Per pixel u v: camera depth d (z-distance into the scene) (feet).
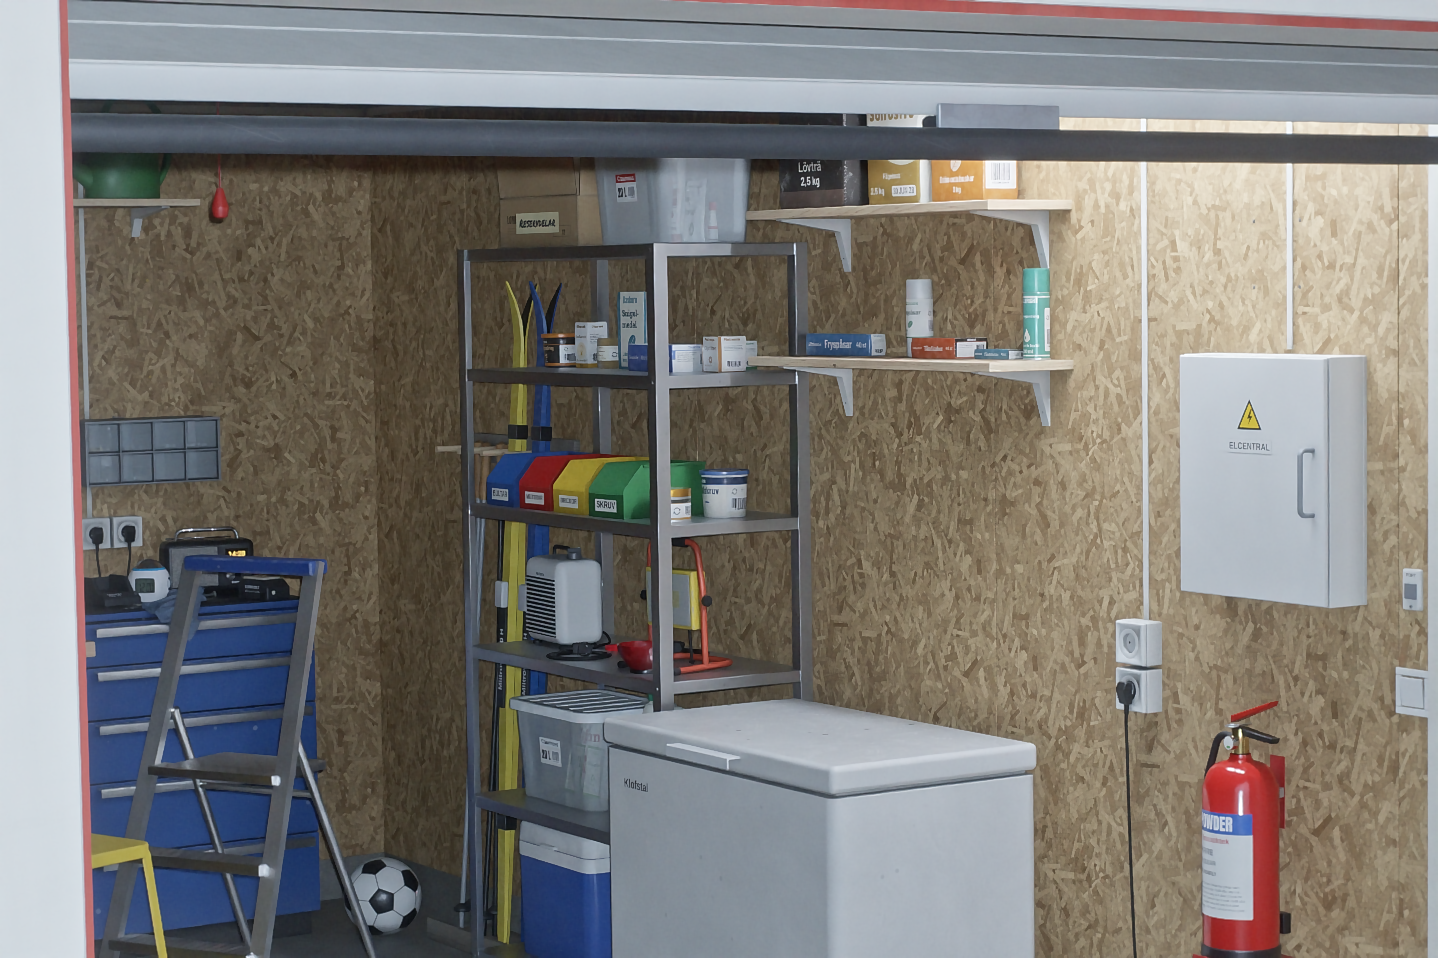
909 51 12.233
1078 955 21.285
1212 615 19.954
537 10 10.555
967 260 21.968
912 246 22.516
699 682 23.341
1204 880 19.333
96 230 28.488
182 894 27.642
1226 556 19.296
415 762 29.714
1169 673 20.338
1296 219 19.124
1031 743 21.042
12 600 9.088
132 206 27.992
